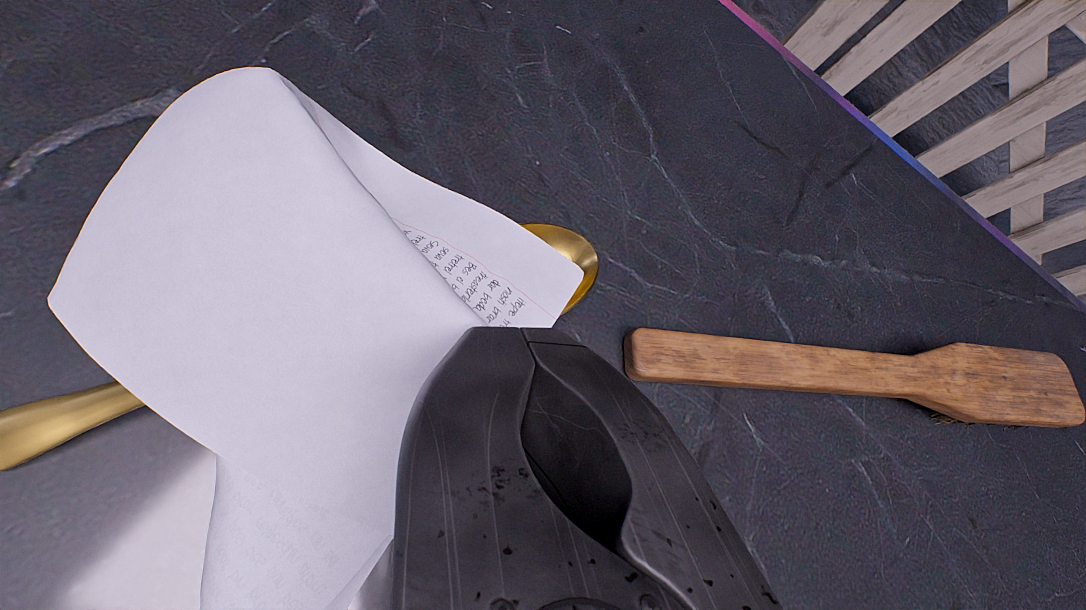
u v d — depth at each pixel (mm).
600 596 72
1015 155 929
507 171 253
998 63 829
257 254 135
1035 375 286
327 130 203
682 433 235
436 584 69
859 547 248
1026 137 899
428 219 215
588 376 121
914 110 945
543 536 78
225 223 136
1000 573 276
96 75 197
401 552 72
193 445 165
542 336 140
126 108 197
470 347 127
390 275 140
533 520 80
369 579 170
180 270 135
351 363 147
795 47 969
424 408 99
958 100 2163
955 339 339
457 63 267
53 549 145
